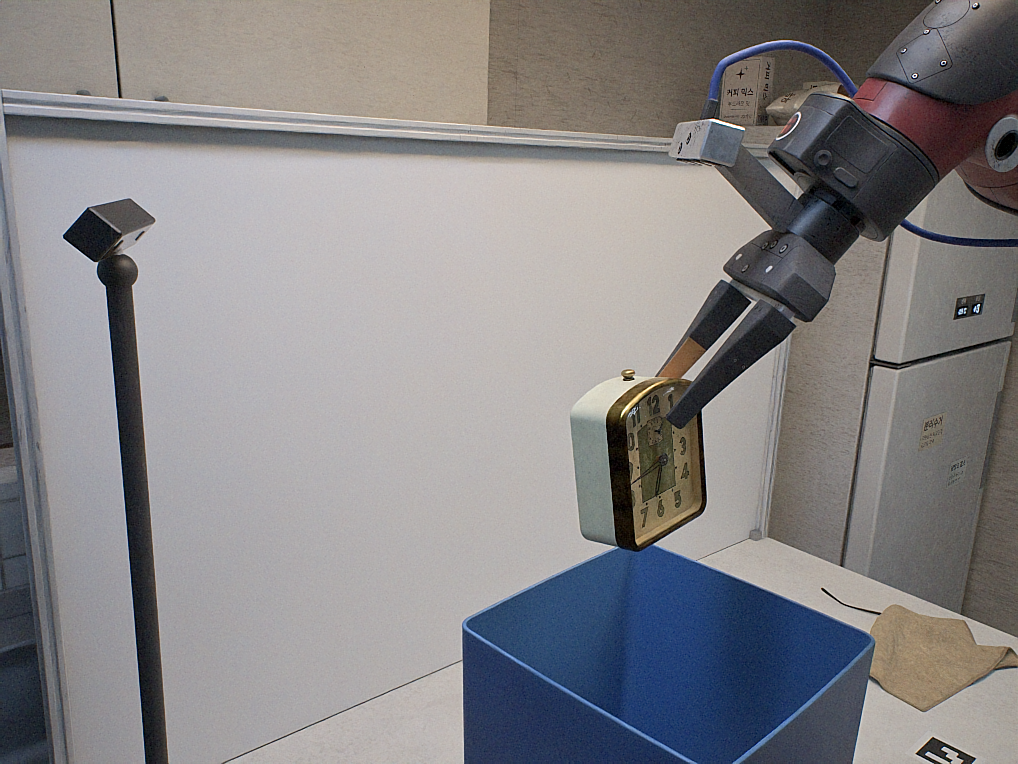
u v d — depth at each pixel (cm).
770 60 210.0
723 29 229.7
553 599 77.9
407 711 117.3
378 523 113.7
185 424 93.7
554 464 133.4
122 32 108.7
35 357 82.8
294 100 124.8
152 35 111.0
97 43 107.2
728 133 55.4
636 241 134.4
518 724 65.3
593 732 59.5
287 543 105.4
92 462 88.3
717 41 229.2
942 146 56.8
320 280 100.4
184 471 94.8
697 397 60.6
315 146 96.4
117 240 57.8
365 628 116.2
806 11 251.3
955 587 234.2
